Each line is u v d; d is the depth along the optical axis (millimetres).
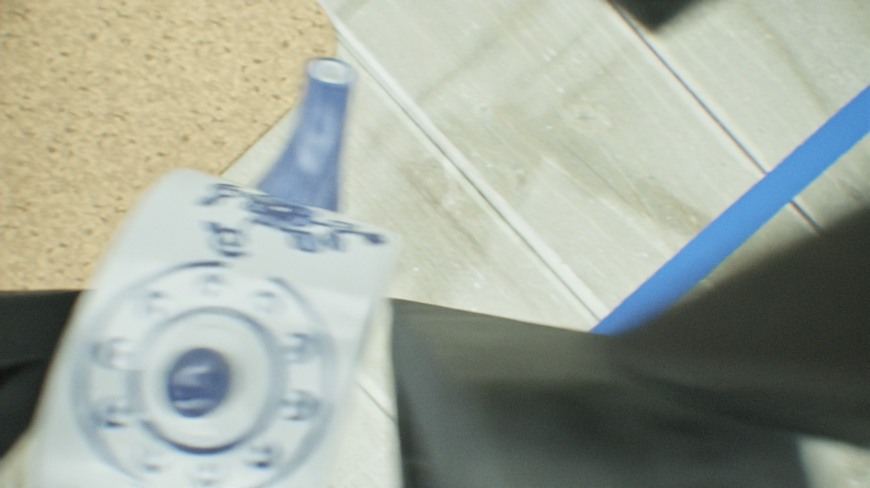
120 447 87
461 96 347
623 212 348
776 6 341
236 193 103
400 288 353
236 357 87
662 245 349
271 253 95
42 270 355
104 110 350
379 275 97
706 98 344
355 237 102
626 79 345
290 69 346
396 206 351
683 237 348
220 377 80
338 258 97
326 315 92
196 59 347
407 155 350
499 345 51
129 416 86
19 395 89
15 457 364
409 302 97
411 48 347
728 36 342
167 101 349
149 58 348
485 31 345
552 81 346
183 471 87
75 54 349
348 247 100
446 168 350
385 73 348
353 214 352
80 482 88
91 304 88
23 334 89
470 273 352
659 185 347
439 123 348
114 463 87
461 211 350
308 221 102
